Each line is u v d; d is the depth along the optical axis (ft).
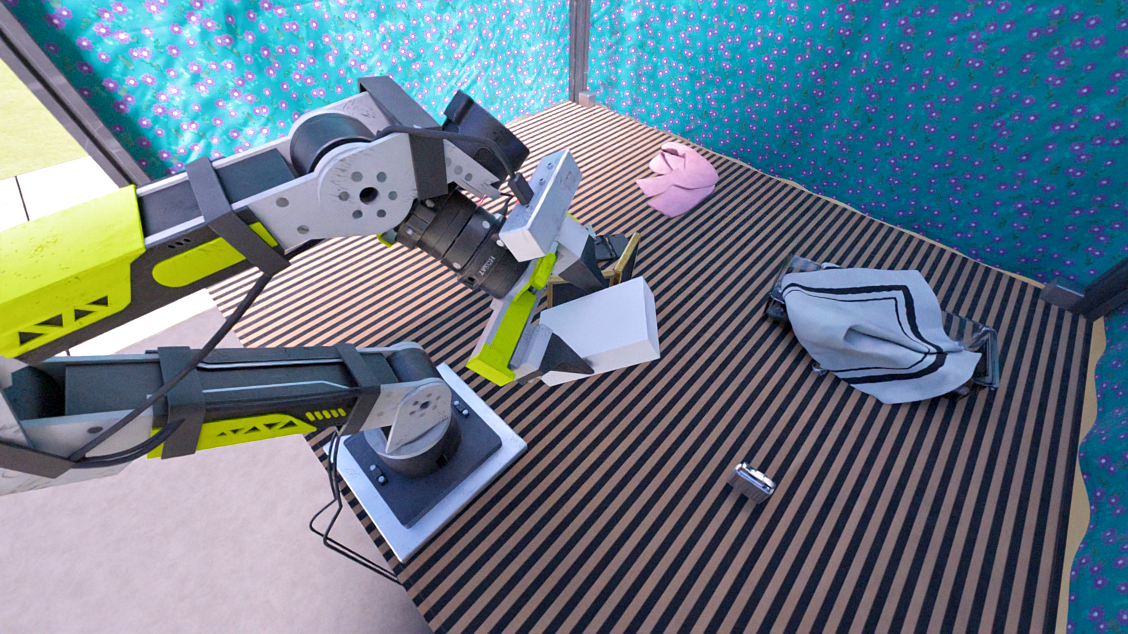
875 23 2.442
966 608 1.441
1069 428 1.911
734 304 2.374
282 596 3.740
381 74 2.787
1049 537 1.600
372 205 0.830
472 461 1.640
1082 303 2.343
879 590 1.470
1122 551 1.410
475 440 1.697
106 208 0.715
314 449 1.752
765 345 2.184
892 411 1.945
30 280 0.612
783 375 2.062
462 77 3.227
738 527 1.595
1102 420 1.893
